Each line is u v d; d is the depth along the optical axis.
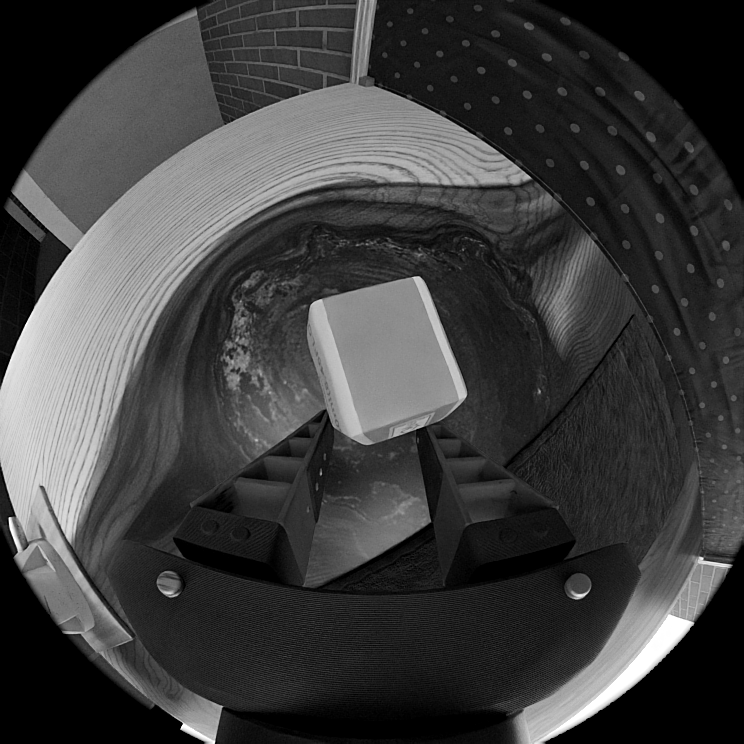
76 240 0.701
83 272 0.167
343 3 0.149
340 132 0.225
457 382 0.073
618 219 0.181
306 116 0.231
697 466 0.193
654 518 0.167
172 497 0.144
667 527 0.170
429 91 0.226
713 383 0.143
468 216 0.210
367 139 0.224
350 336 0.073
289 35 0.276
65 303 0.157
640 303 0.218
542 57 0.090
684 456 0.193
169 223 0.185
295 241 0.189
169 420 0.155
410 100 0.258
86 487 0.130
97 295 0.164
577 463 0.171
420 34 0.139
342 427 0.071
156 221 0.185
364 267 0.189
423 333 0.075
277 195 0.198
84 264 0.168
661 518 0.168
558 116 0.145
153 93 0.431
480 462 0.084
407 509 0.160
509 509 0.072
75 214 0.588
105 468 0.138
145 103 0.449
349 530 0.154
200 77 0.538
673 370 0.208
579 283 0.212
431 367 0.073
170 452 0.151
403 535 0.156
